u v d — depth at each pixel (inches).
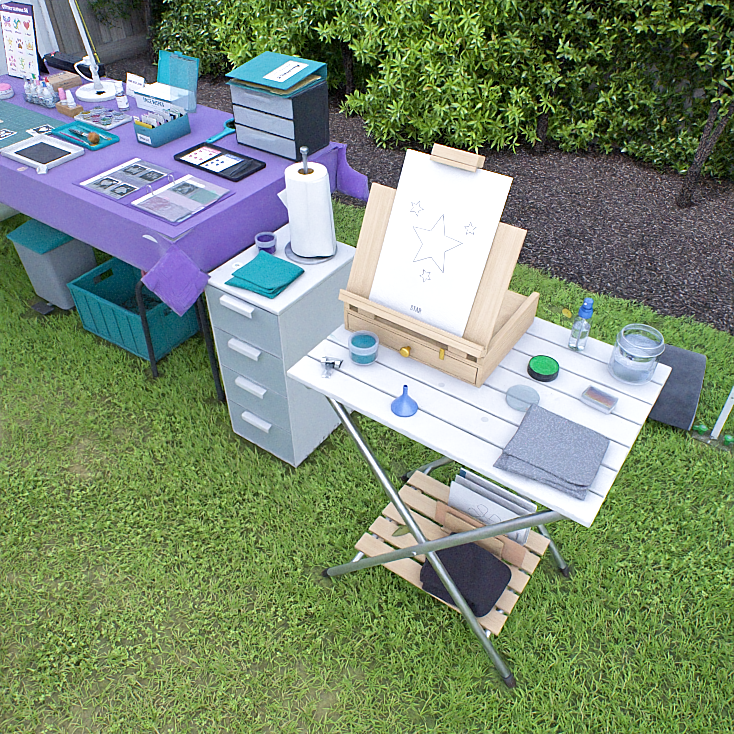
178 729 57.27
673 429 84.82
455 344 46.50
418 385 48.82
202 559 70.42
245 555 70.89
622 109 143.02
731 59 117.51
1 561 70.04
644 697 59.53
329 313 71.84
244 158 78.46
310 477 78.79
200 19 182.86
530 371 49.28
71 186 73.31
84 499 76.54
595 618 65.24
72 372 92.26
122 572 69.28
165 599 67.12
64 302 101.66
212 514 74.34
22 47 97.89
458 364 48.42
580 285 109.44
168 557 70.22
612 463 43.13
